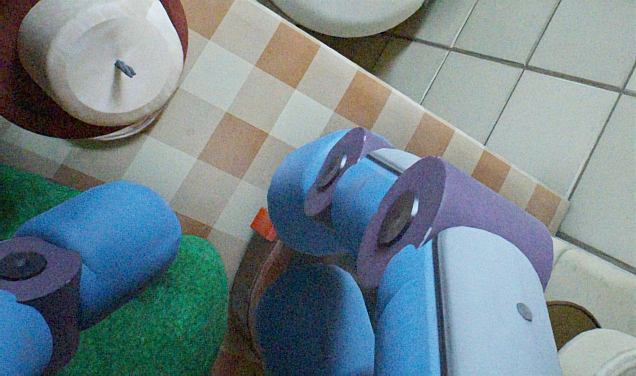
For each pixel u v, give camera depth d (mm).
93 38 257
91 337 455
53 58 252
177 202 564
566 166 811
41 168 514
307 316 153
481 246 93
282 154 603
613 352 391
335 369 150
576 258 589
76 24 254
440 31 1091
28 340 123
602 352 392
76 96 256
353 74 629
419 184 103
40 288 128
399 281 91
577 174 797
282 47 593
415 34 1129
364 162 125
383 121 649
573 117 839
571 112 845
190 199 568
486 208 100
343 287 159
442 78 1032
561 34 919
